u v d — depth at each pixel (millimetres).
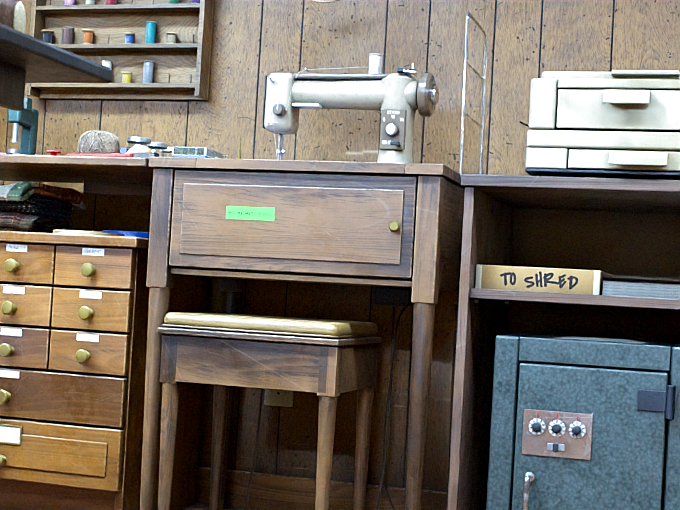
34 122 2962
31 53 1204
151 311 2478
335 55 2877
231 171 2445
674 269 2616
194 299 2834
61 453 2550
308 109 2890
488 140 2767
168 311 2702
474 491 2418
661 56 2666
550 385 2249
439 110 2800
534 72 2743
